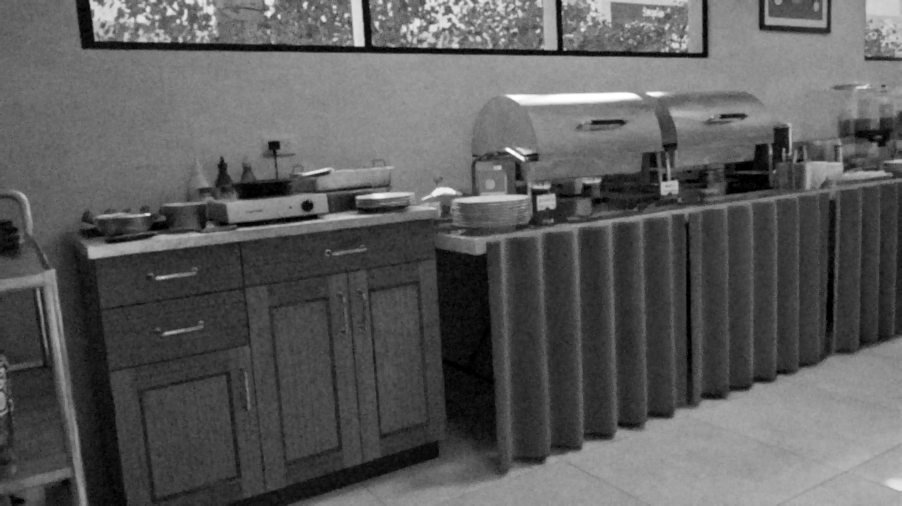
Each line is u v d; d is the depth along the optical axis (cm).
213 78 246.2
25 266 142.7
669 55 362.0
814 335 312.0
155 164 239.2
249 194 213.7
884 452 232.4
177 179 243.2
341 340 217.8
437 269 300.1
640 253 251.5
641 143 279.5
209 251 194.9
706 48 375.5
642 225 258.0
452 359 308.3
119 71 230.9
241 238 197.9
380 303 224.3
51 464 129.2
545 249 236.2
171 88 239.5
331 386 218.2
